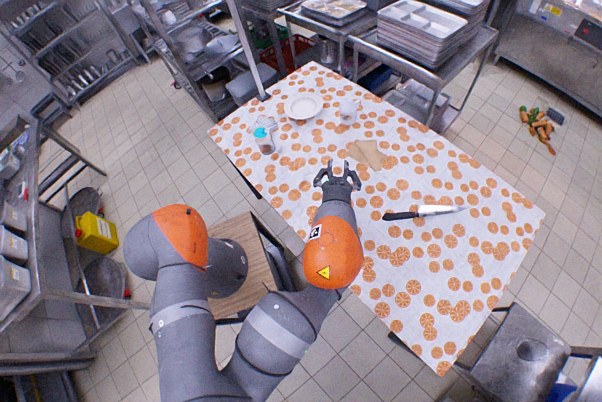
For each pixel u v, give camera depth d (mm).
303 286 1433
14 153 1167
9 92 2237
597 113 1590
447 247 741
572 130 1719
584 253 1220
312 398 1104
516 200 779
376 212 837
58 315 1251
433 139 959
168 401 289
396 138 983
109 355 1281
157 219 541
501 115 1892
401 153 944
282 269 1357
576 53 1480
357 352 1206
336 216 529
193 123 2289
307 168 963
